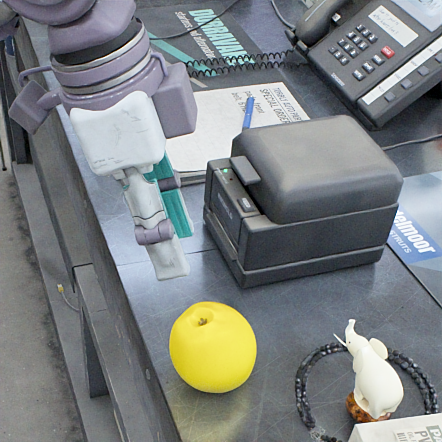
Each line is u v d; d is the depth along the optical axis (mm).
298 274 748
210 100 981
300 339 700
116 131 442
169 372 667
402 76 932
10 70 2078
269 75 1045
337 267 759
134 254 776
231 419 633
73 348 1903
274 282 754
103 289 922
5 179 2557
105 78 422
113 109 432
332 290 749
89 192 848
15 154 2426
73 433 1837
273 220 685
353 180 681
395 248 794
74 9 389
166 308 723
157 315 716
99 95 429
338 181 677
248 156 712
